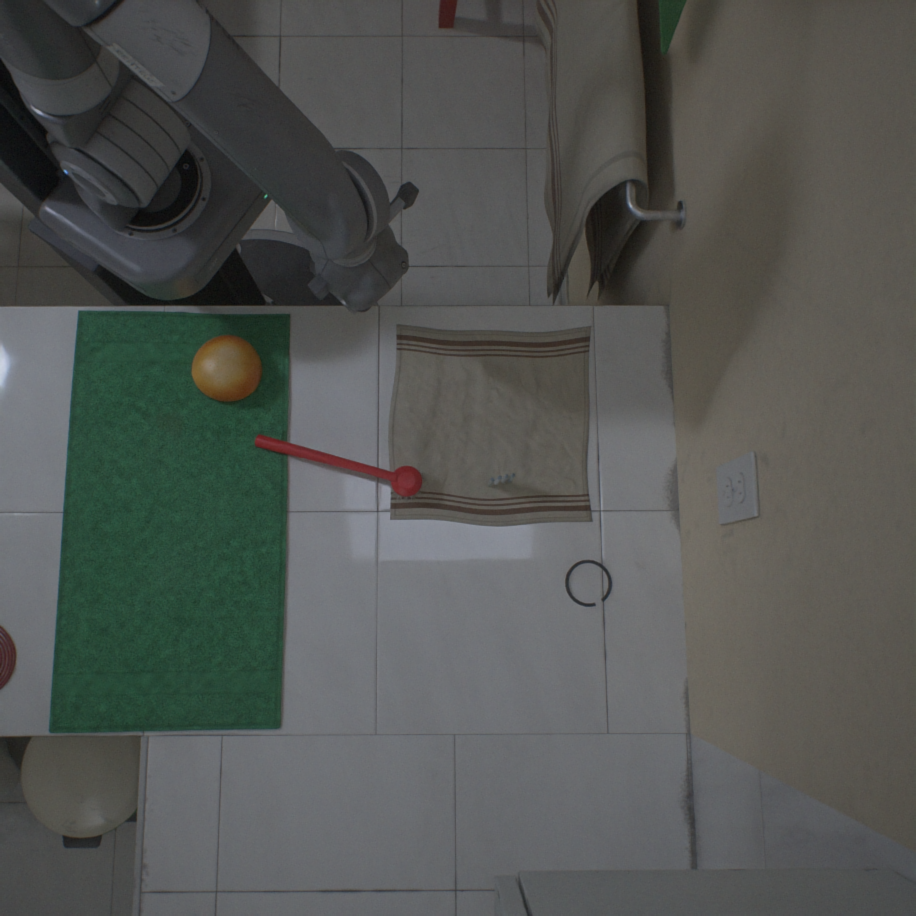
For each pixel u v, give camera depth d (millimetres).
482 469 1194
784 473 834
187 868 1107
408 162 2254
